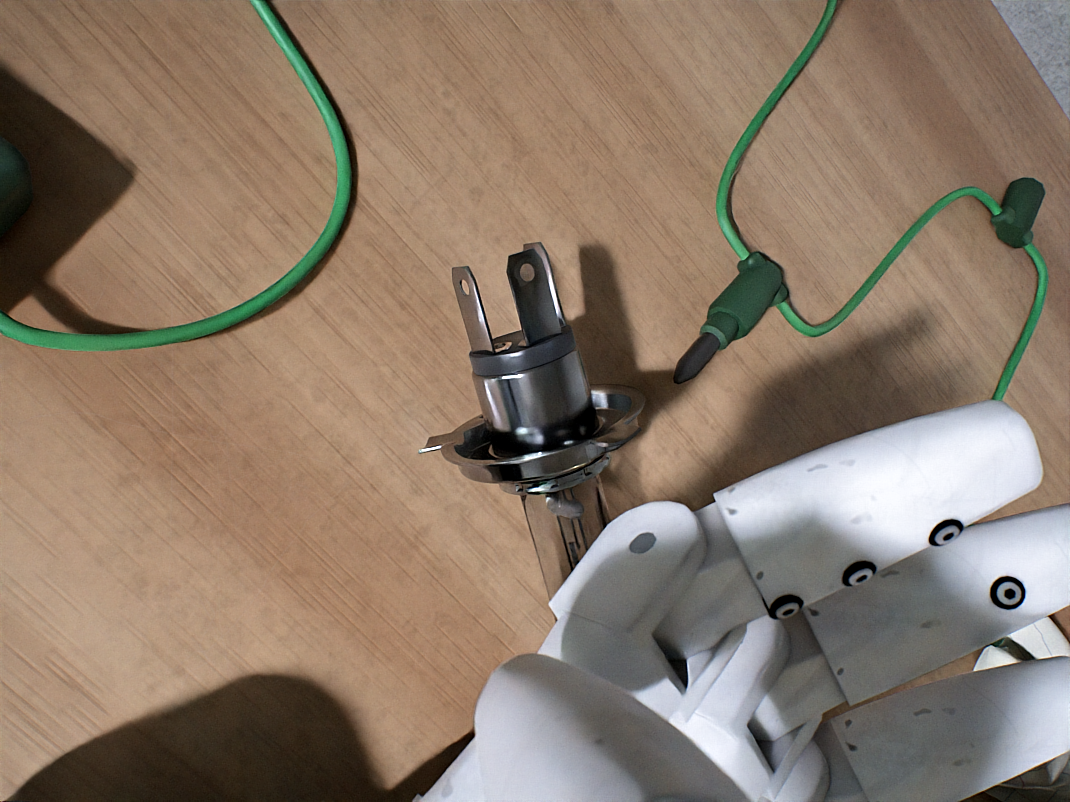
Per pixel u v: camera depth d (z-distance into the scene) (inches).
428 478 7.17
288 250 6.93
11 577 5.65
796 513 3.19
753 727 3.81
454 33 8.07
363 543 6.81
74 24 6.45
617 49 9.02
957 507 3.18
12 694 5.54
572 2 8.84
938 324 10.79
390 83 7.65
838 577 3.26
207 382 6.45
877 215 10.59
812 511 3.18
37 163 6.16
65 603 5.77
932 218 11.12
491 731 2.18
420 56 7.85
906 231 10.66
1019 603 3.53
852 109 10.73
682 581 3.21
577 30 8.80
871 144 10.78
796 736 3.79
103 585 5.89
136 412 6.18
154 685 5.93
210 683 6.10
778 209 9.77
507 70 8.29
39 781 5.53
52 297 6.05
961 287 11.16
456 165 7.83
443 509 7.18
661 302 8.70
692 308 8.89
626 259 8.58
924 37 11.75
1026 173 12.38
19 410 5.84
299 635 6.45
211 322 6.27
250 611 6.32
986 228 11.66
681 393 8.62
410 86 7.74
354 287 7.15
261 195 6.91
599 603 3.24
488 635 7.18
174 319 6.42
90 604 5.84
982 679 3.99
